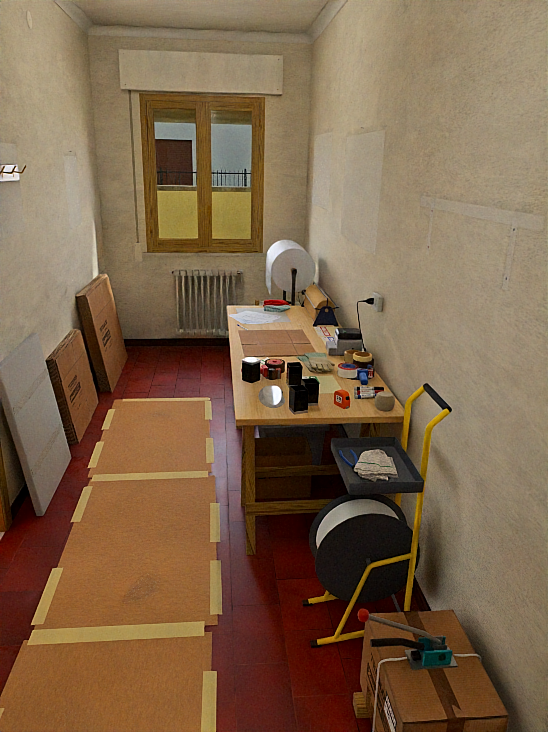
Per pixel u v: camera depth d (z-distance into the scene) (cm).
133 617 234.0
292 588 252.2
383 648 177.8
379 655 175.9
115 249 542.5
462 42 196.6
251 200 539.2
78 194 445.5
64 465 341.2
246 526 271.6
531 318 155.1
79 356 407.0
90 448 370.3
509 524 168.0
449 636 183.0
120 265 547.7
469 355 193.6
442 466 218.0
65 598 243.3
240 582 255.1
